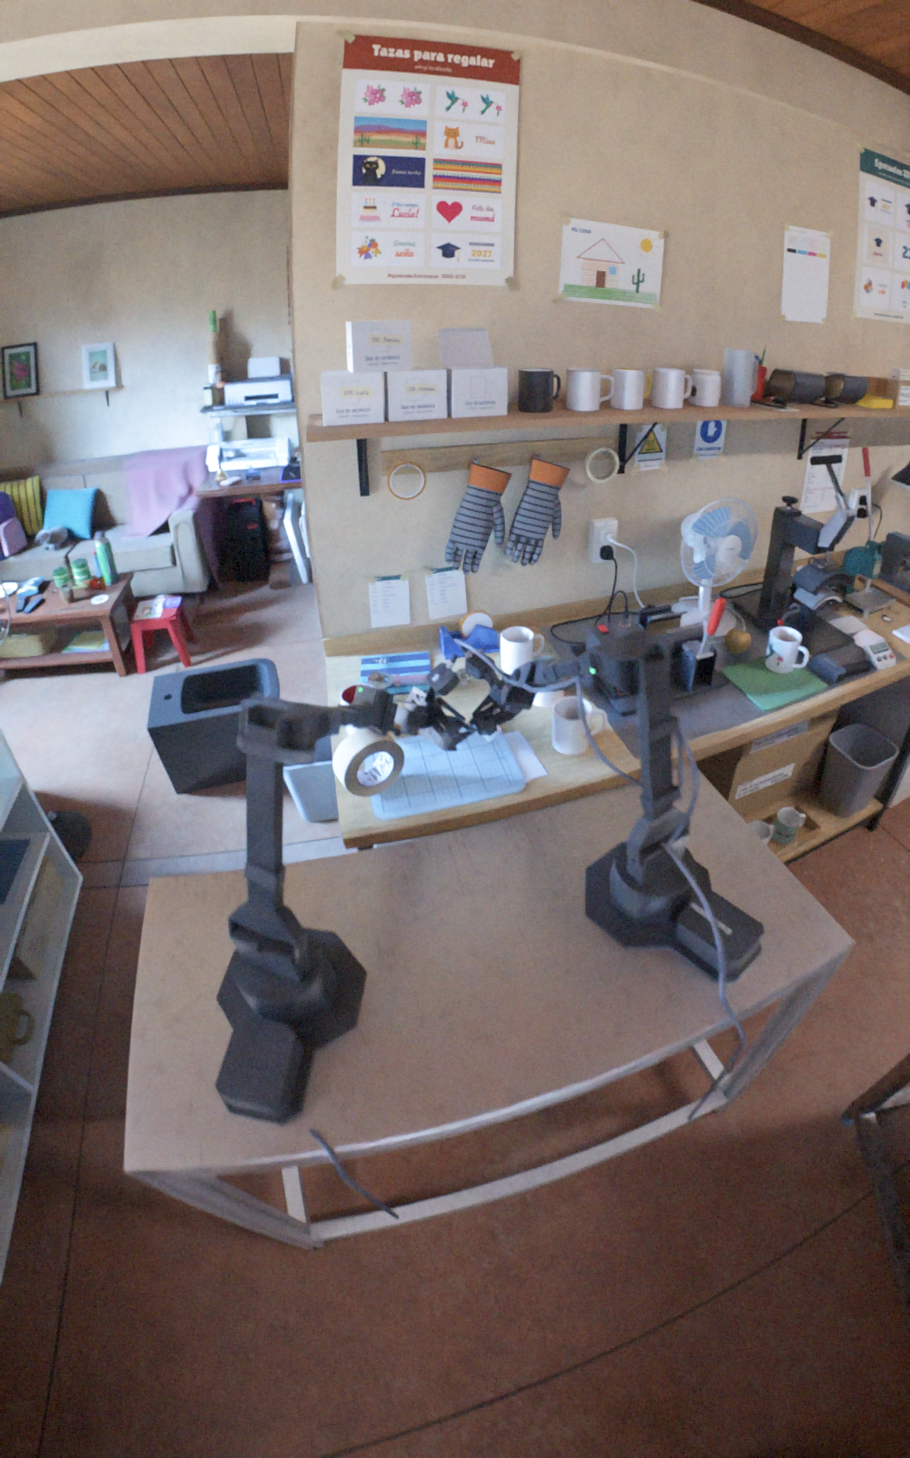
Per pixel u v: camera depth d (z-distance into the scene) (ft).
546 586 5.427
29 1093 2.188
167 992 1.807
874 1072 3.170
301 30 3.255
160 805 5.932
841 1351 1.225
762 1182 2.463
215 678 6.901
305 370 4.090
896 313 6.092
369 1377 1.206
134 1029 1.584
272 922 1.808
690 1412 1.056
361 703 2.769
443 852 2.867
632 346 4.999
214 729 6.084
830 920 2.355
